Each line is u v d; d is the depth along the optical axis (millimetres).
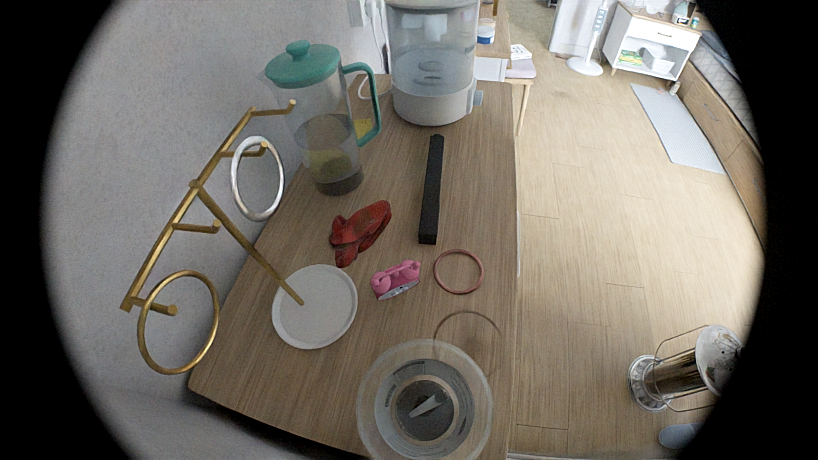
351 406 321
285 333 370
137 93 250
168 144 302
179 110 308
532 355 1032
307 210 502
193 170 346
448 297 394
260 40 419
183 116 316
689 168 1532
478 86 703
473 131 598
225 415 379
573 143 1701
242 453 231
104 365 236
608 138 1718
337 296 399
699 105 1755
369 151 581
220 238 411
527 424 894
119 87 229
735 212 1311
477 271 414
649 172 1529
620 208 1393
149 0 230
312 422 311
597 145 1682
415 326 374
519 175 1568
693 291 1091
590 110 1902
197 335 378
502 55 908
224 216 232
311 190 529
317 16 562
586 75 2203
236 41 371
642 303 1096
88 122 205
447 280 409
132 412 199
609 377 948
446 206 486
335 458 340
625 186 1477
